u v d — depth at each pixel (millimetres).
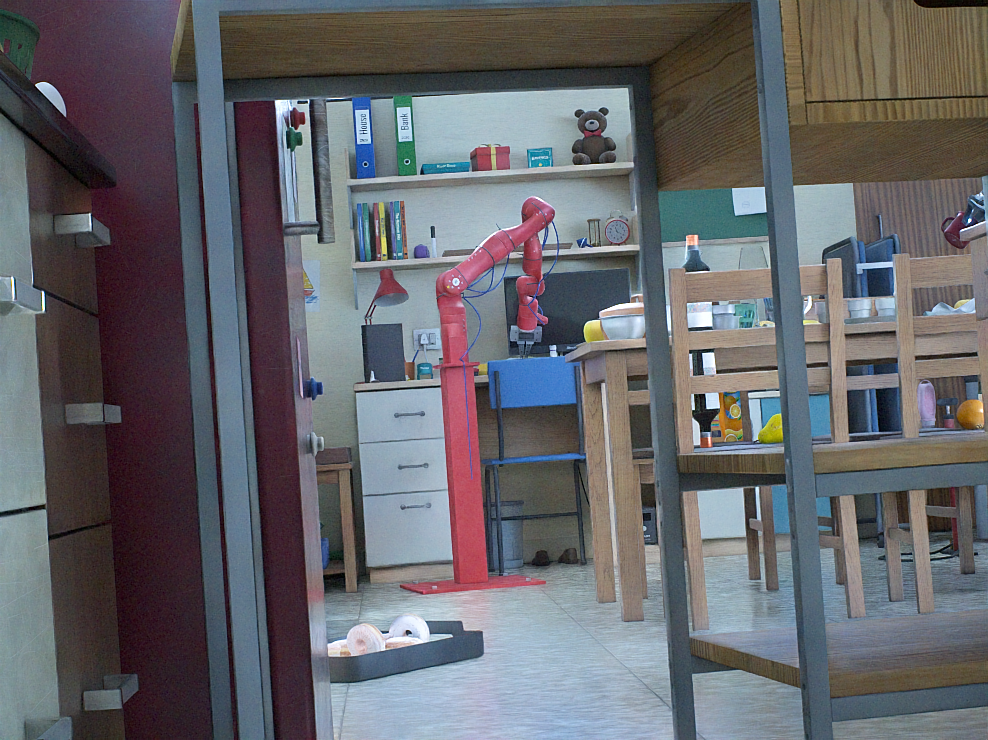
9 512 1927
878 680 2019
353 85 2426
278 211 2502
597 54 2406
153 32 2500
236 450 1905
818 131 2079
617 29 2264
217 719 2360
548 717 3728
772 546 6179
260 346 2491
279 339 2493
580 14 2169
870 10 2043
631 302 5767
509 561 8054
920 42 2052
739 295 5103
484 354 8347
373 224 8345
